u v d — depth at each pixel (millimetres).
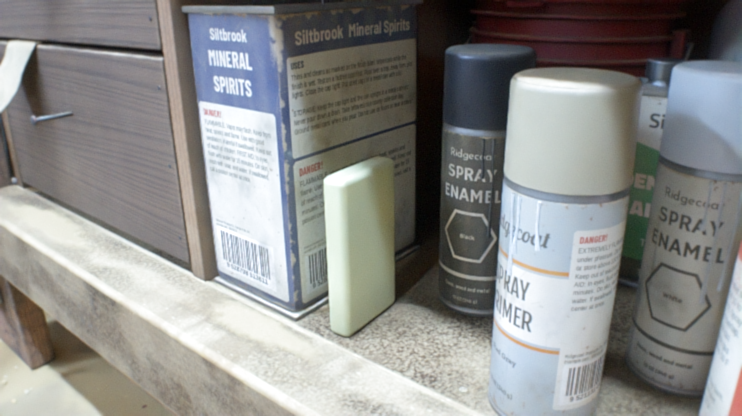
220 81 424
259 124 409
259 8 374
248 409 385
